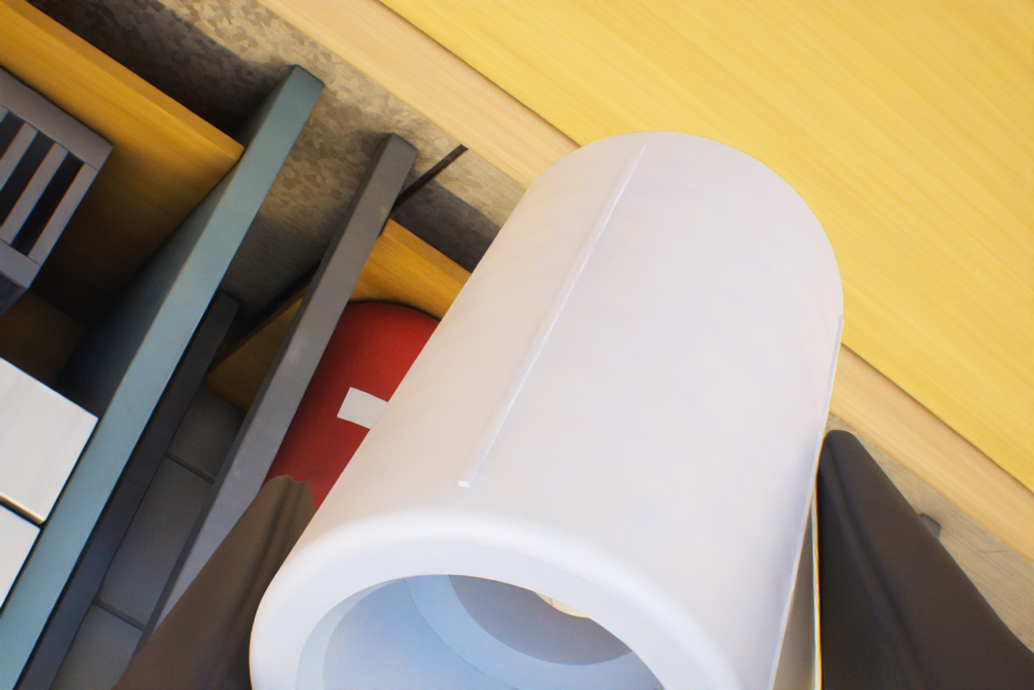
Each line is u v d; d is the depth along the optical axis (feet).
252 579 0.303
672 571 0.241
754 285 0.323
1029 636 6.697
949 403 1.095
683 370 0.284
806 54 0.869
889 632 0.255
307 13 0.998
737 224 0.339
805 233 0.361
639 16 0.893
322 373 5.421
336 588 0.254
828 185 0.954
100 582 6.000
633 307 0.298
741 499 0.268
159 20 5.279
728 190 0.351
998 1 0.782
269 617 0.262
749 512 0.269
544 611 0.324
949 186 0.913
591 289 0.303
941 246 0.960
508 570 0.240
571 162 0.376
